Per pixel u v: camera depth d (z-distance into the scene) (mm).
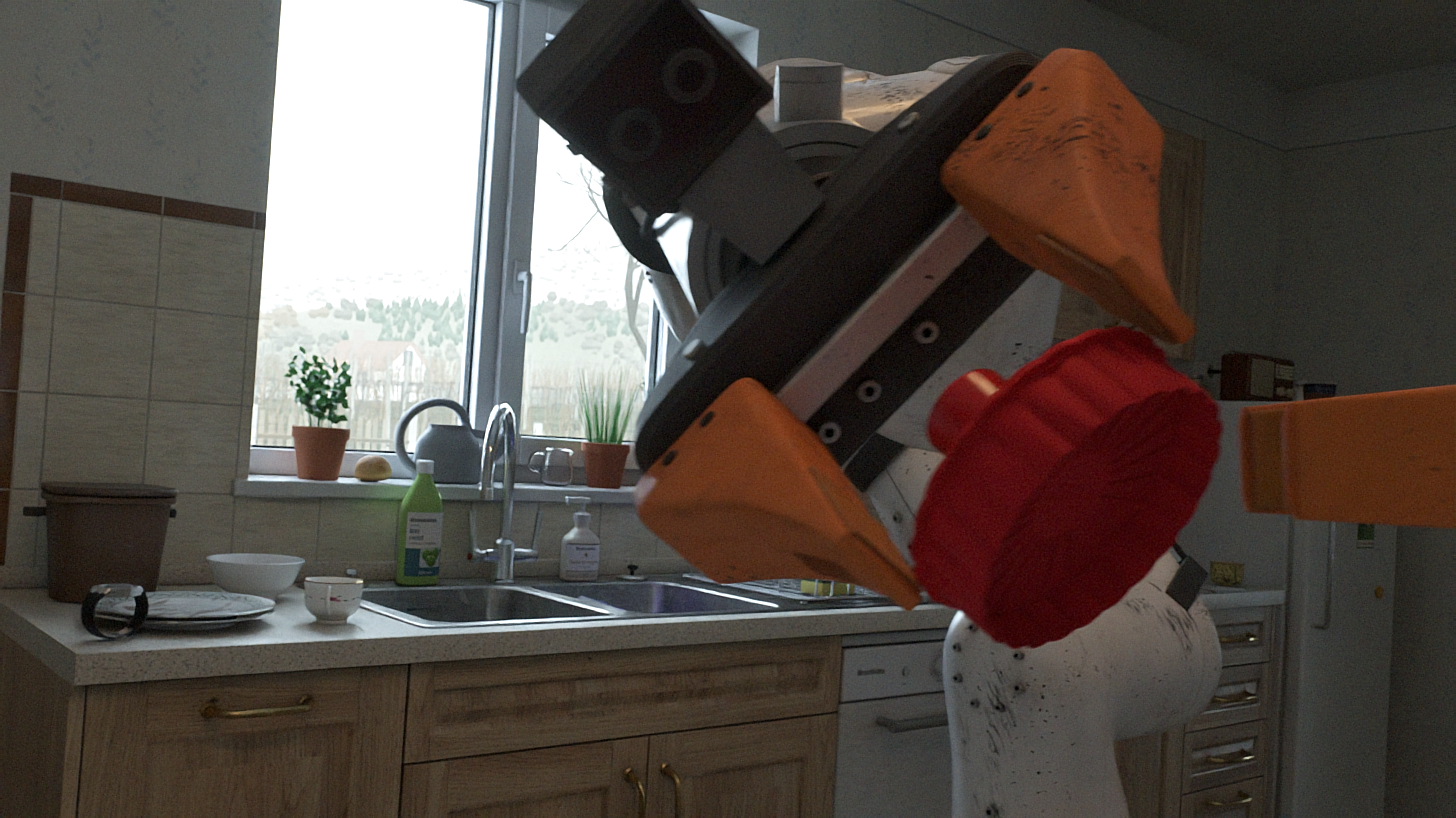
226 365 2199
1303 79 4363
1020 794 655
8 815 1720
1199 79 4149
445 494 2444
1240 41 4019
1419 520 204
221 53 2186
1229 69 4266
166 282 2134
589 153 291
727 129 301
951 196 295
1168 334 214
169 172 2136
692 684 2119
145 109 2110
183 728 1602
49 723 1581
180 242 2147
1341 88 4362
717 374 301
